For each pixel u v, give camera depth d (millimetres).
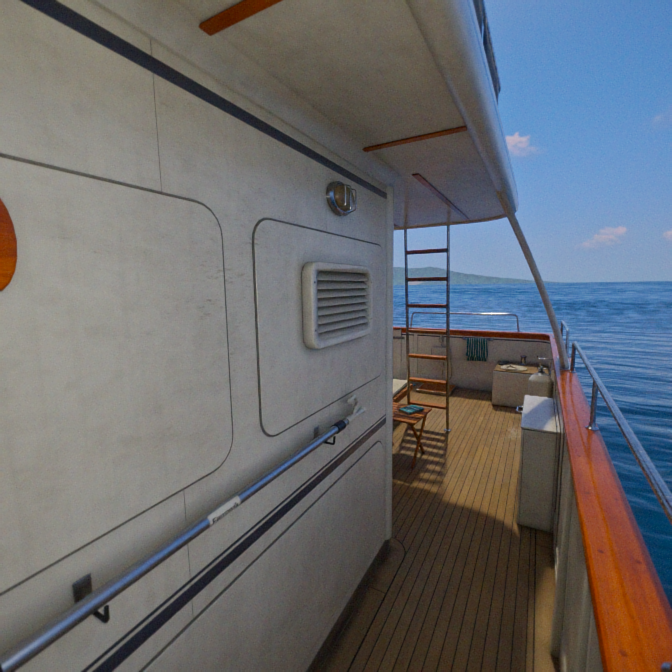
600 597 776
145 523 764
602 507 1085
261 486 1010
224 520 964
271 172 1057
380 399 1901
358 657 1527
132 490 729
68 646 646
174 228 782
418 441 3183
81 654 666
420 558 2074
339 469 1532
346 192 1364
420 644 1578
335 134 1308
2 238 521
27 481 575
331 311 1328
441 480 2896
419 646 1569
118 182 678
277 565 1171
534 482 2278
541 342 4847
